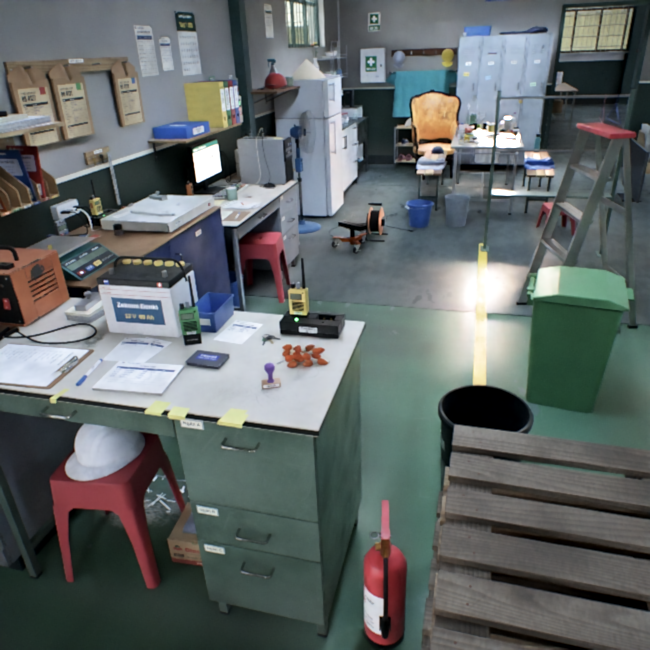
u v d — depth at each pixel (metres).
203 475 1.558
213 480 1.557
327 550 1.662
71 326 1.914
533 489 1.417
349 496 1.952
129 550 2.154
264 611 1.769
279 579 1.678
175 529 2.081
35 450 2.083
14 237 2.701
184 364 1.651
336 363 1.623
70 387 1.560
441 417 2.099
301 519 1.543
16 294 1.860
